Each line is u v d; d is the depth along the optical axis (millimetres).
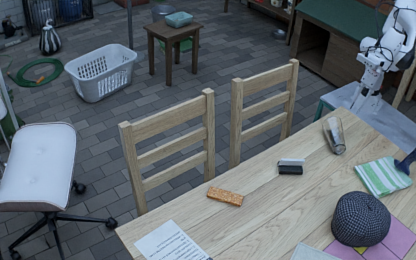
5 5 3566
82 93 2620
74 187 1949
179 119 1240
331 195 1138
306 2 2979
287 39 3608
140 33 3693
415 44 1185
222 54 3378
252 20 4150
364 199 996
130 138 1126
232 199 1098
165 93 2807
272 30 3947
